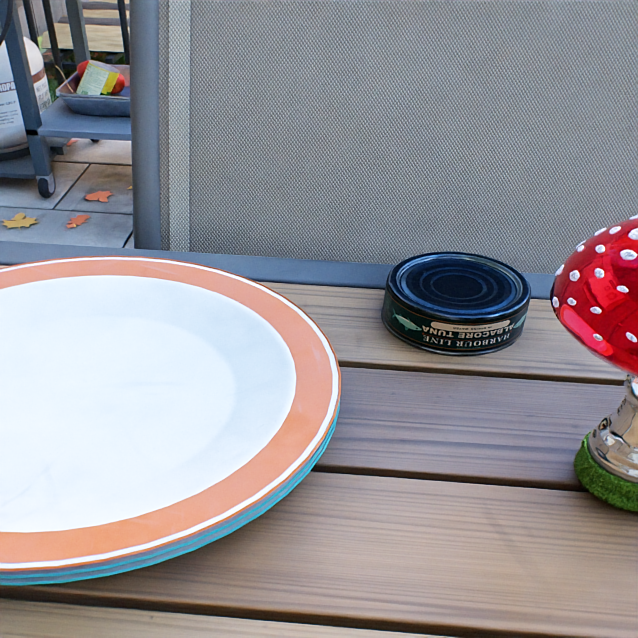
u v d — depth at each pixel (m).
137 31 0.580
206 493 0.361
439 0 0.570
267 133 0.605
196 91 0.595
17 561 0.327
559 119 0.591
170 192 0.621
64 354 0.464
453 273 0.520
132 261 0.523
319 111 0.598
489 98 0.589
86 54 2.266
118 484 0.382
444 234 0.626
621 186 0.605
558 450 0.428
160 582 0.354
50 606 0.342
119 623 0.336
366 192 0.618
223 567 0.361
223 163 0.614
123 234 1.989
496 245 0.627
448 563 0.365
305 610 0.344
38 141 2.021
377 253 0.635
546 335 0.513
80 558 0.329
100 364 0.457
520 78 0.584
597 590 0.355
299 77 0.590
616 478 0.380
